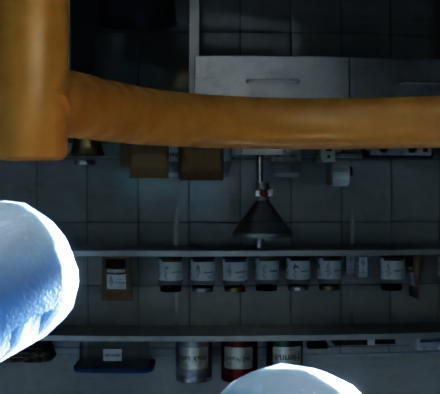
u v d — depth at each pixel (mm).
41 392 3192
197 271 3017
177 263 3023
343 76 2575
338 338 2998
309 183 3205
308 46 3195
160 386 3204
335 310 3218
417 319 3228
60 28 855
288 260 3066
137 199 3189
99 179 3183
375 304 3222
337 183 2824
